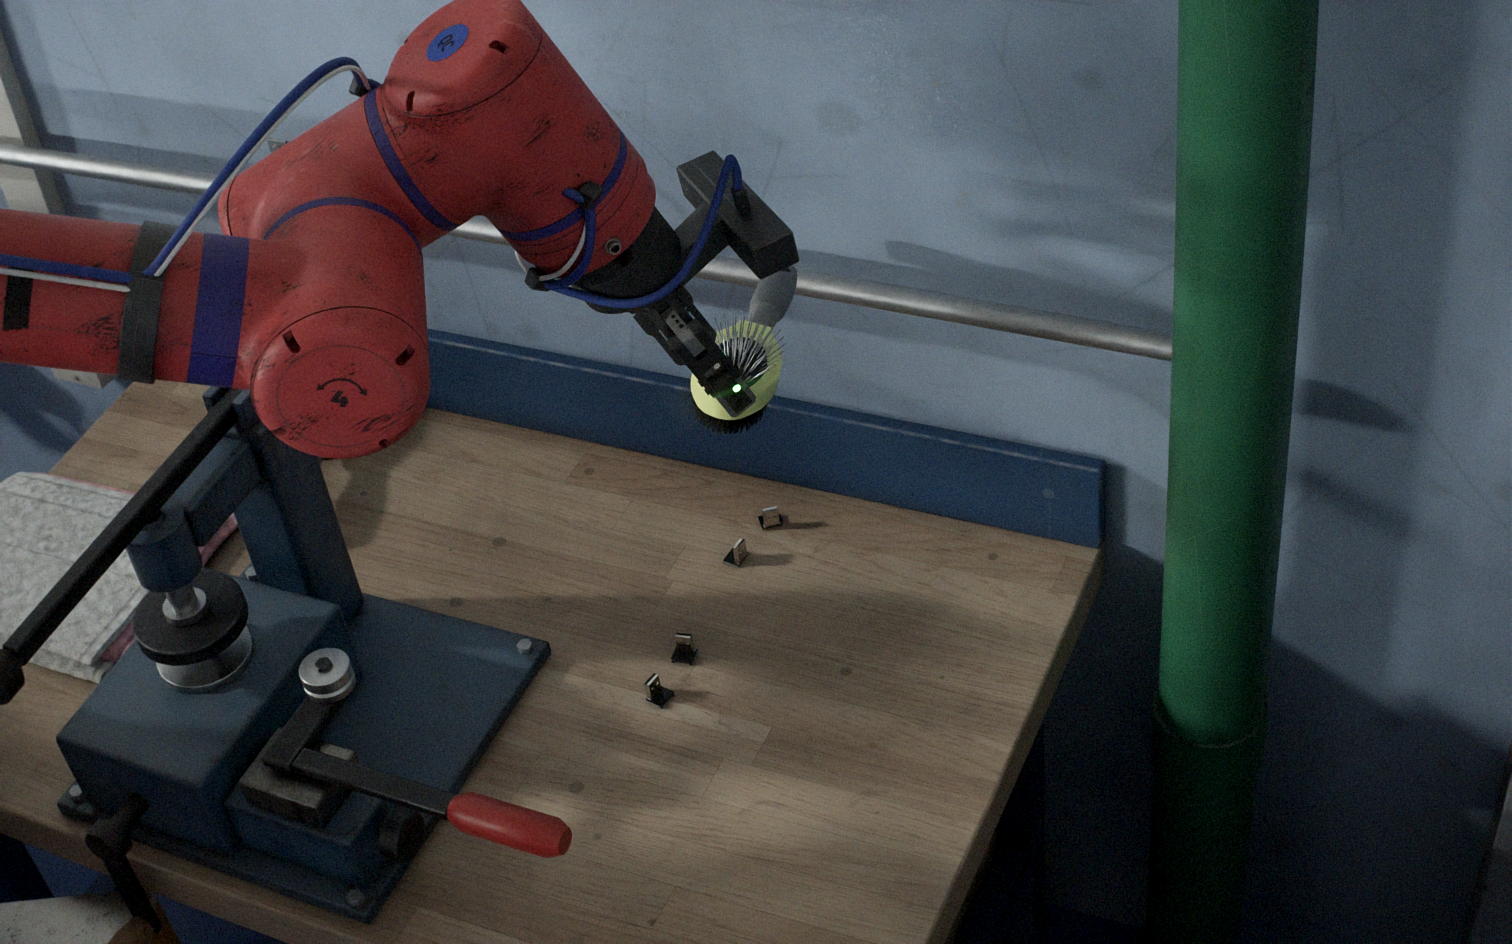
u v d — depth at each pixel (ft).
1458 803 5.754
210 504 4.976
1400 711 5.614
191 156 6.202
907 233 5.244
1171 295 5.021
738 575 5.687
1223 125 4.092
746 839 4.979
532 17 3.911
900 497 5.790
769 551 5.747
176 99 6.059
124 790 5.042
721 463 6.008
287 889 4.954
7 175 6.539
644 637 5.545
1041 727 6.118
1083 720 6.196
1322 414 5.060
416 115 3.864
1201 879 5.718
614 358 6.007
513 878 4.962
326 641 5.266
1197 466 4.727
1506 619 5.232
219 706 5.056
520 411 6.231
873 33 4.880
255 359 3.585
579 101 3.988
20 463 7.826
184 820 5.002
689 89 5.229
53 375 7.319
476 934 4.843
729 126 5.255
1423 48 4.288
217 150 6.133
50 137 6.431
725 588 5.654
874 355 5.571
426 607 5.726
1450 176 4.465
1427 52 4.290
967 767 5.074
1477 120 4.343
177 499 4.945
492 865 5.000
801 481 5.916
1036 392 5.415
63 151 6.449
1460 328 4.716
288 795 4.816
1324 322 4.876
